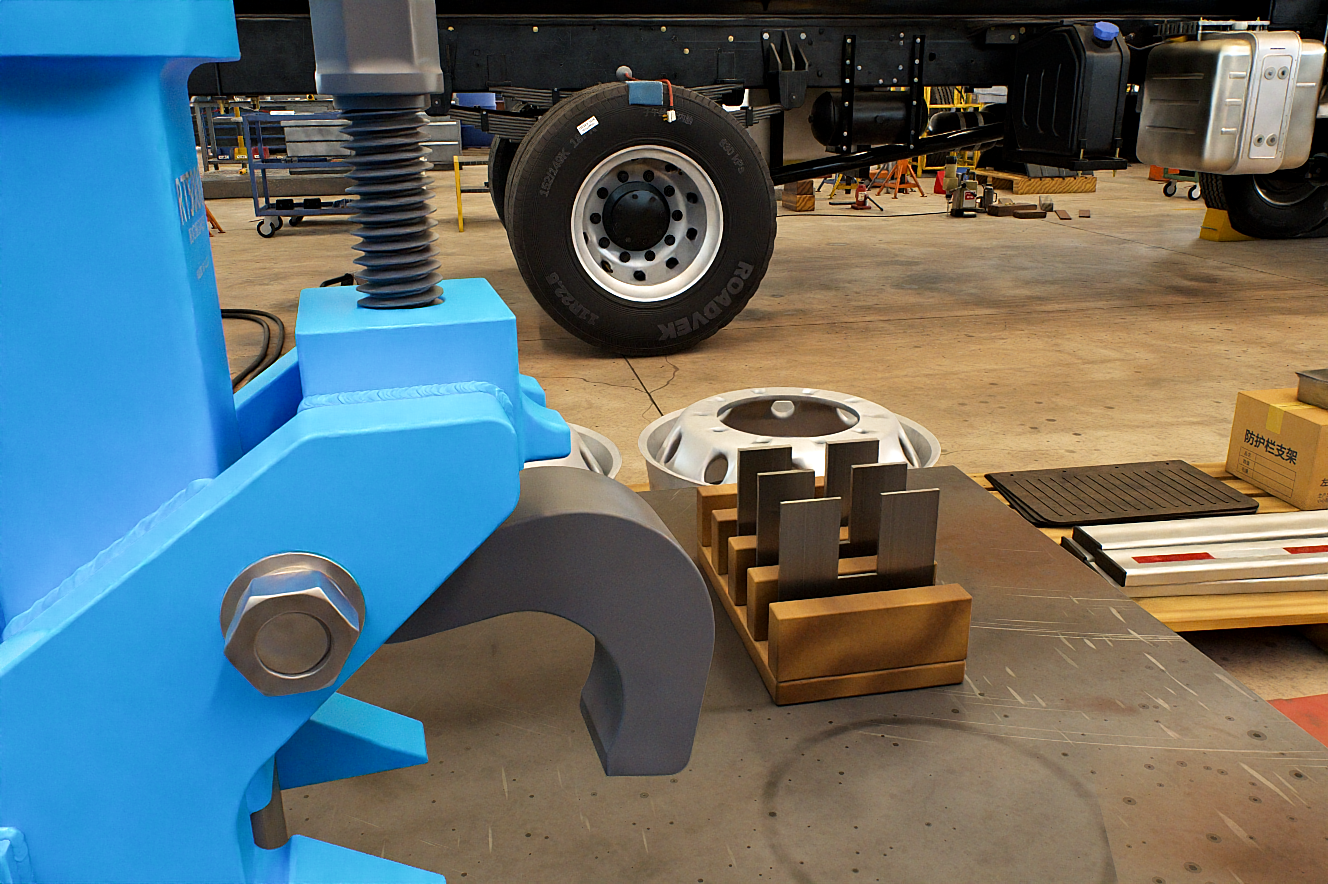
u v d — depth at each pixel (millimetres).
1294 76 4501
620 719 247
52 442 184
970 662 472
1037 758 405
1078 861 352
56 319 179
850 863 352
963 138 5444
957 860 353
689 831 368
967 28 4813
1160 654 477
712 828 369
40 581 191
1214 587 1934
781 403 2365
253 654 176
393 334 196
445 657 481
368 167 203
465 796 387
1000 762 403
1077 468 2517
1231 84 4479
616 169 4192
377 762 273
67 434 185
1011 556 575
